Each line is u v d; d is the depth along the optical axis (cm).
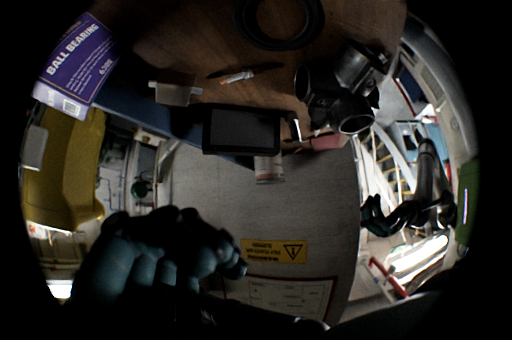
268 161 43.2
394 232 10.8
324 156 52.8
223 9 5.6
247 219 62.9
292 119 23.9
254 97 20.2
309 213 51.7
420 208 10.3
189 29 7.2
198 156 83.7
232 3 5.0
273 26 7.8
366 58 5.7
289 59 12.3
